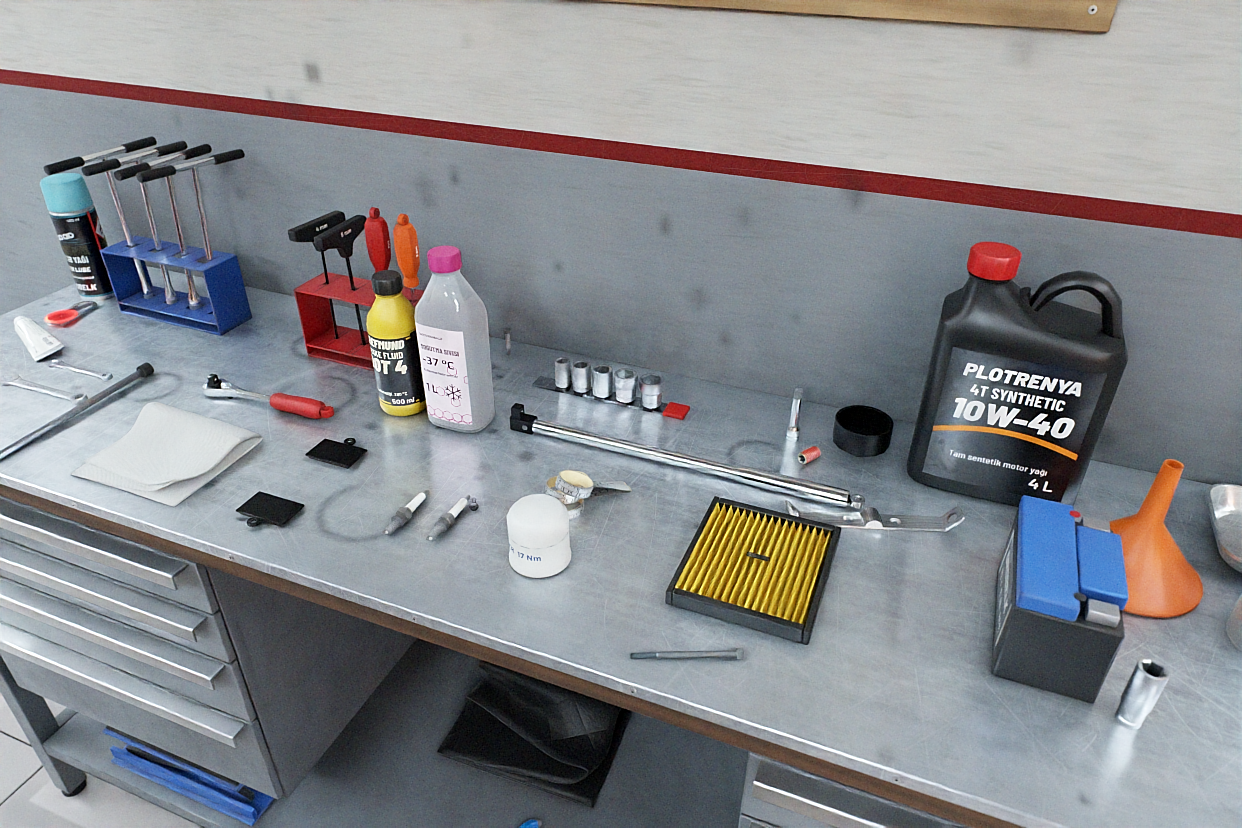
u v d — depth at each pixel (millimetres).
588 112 1107
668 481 1036
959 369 937
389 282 1061
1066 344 883
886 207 1025
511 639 823
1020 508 839
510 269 1278
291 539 942
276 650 1203
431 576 895
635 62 1051
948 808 706
